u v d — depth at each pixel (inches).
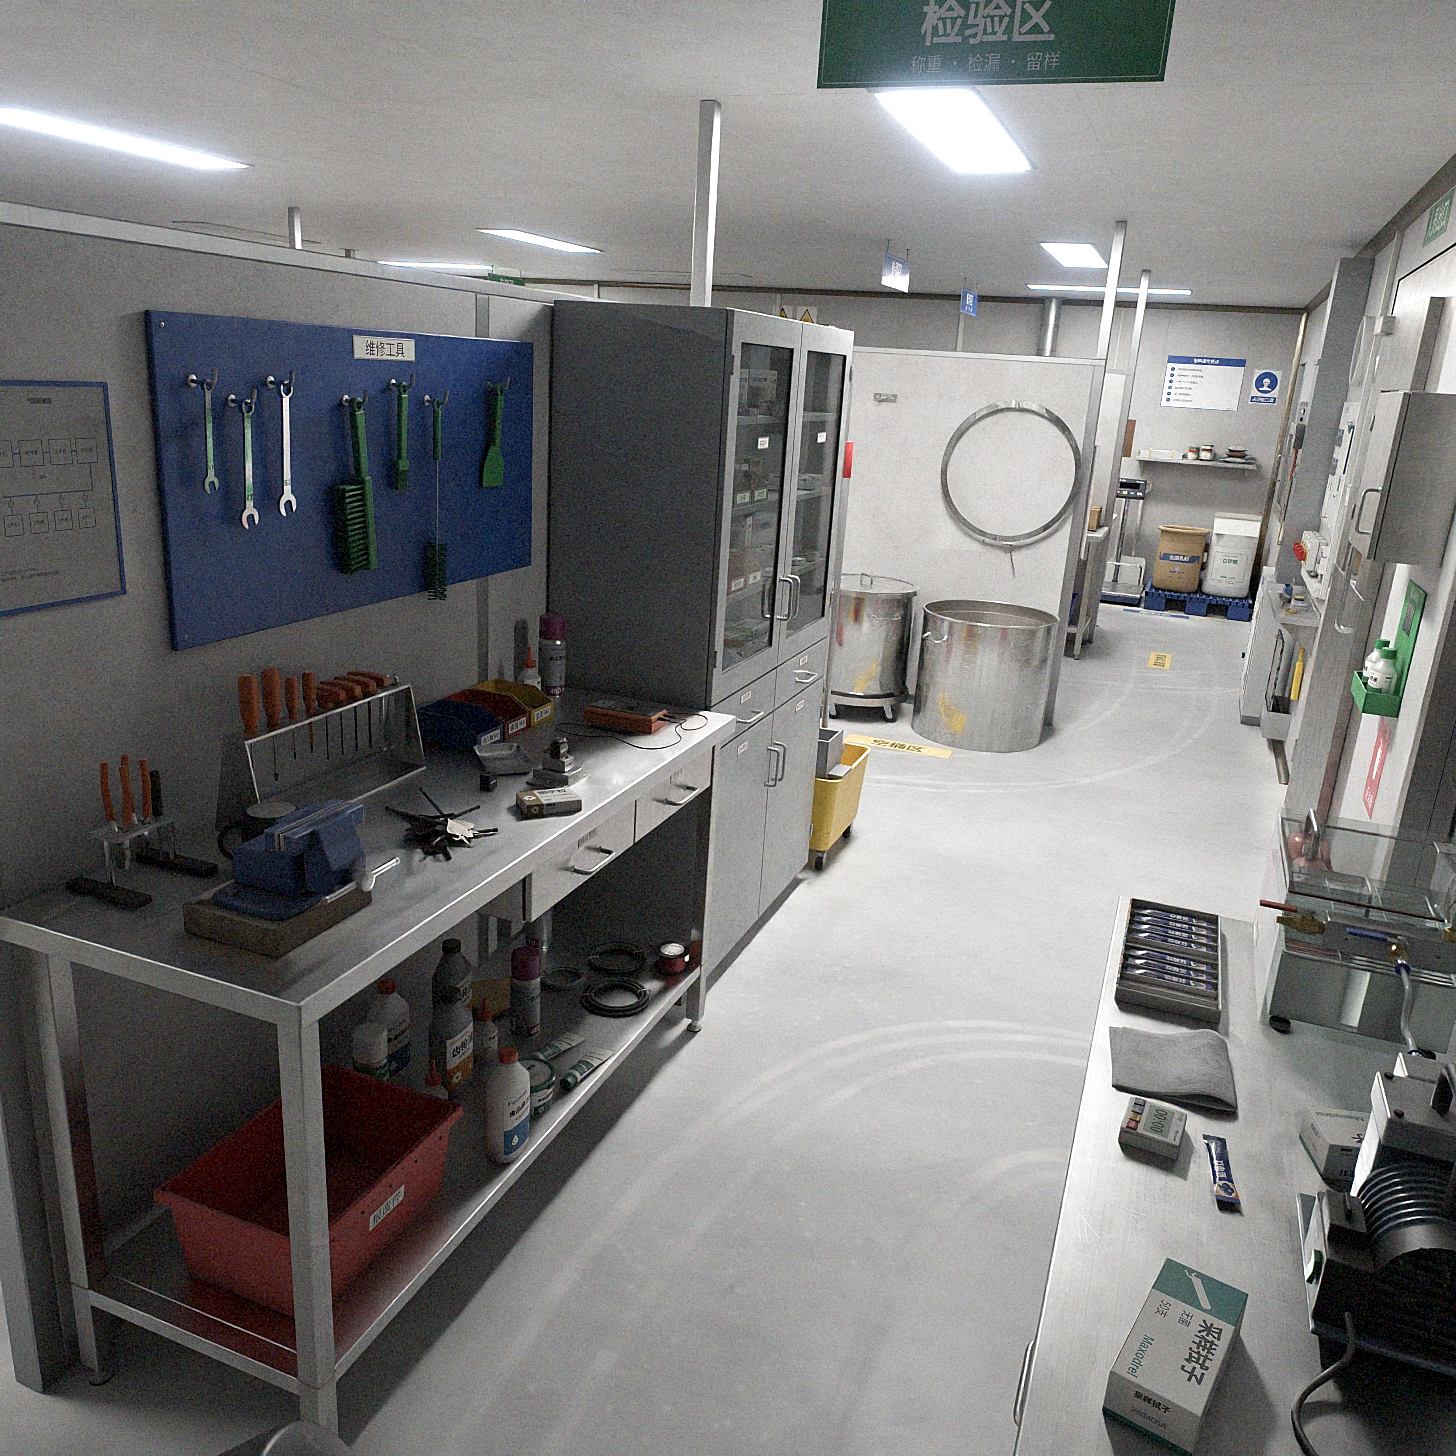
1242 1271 46.26
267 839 62.16
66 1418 73.23
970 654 213.84
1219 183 167.74
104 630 69.81
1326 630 183.57
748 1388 78.56
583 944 120.17
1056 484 225.42
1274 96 118.38
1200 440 393.63
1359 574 159.54
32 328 62.49
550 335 110.63
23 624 64.83
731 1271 88.65
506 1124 85.70
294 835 61.70
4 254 60.42
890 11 83.58
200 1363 77.76
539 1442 73.67
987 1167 102.31
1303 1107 57.33
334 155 193.74
